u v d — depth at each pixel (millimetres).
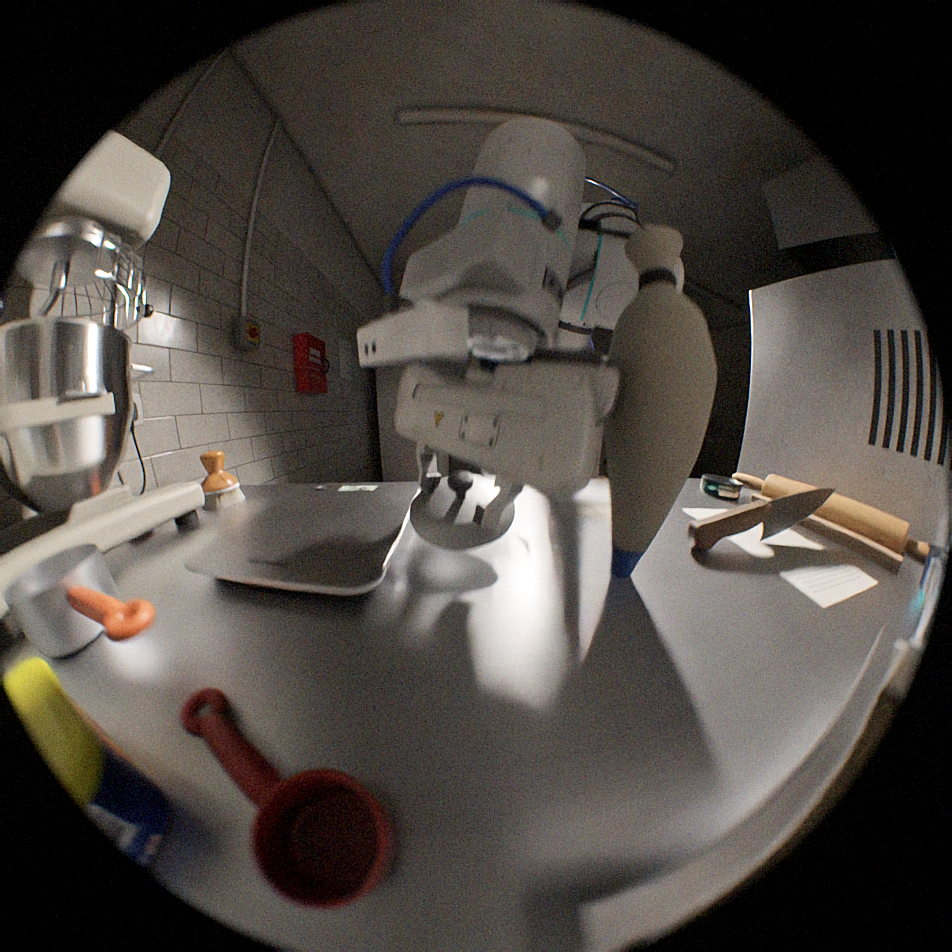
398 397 230
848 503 117
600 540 227
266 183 471
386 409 2206
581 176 99
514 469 142
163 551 176
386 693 92
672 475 118
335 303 1310
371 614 142
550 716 79
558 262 120
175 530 225
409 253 1648
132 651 67
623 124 358
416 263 134
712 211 625
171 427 432
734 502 304
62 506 95
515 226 89
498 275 104
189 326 427
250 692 78
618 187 761
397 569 192
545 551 214
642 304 104
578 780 52
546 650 114
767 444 338
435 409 195
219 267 459
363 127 485
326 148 556
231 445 666
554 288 128
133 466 327
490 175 99
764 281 926
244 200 425
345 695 88
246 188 403
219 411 601
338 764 58
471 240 97
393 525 225
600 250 155
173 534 214
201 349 490
